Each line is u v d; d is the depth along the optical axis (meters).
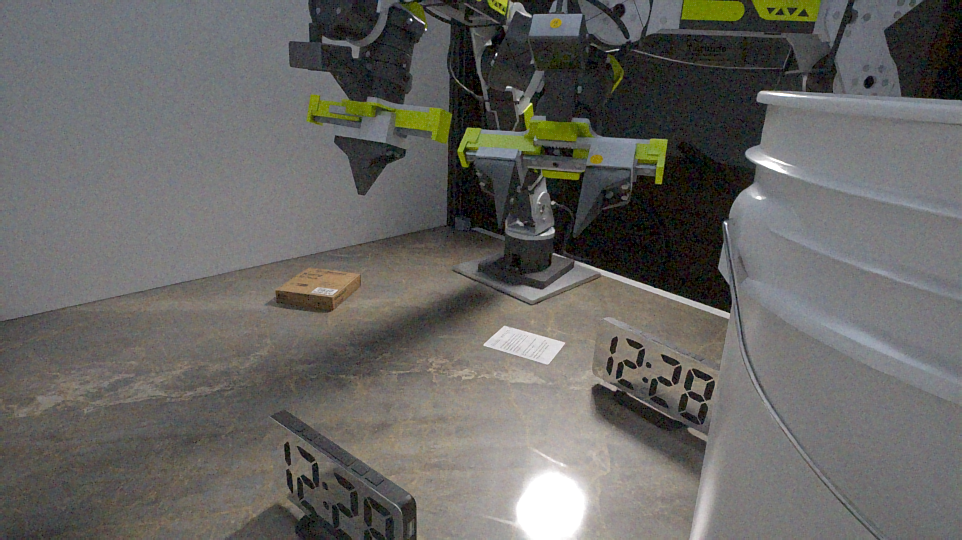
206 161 0.868
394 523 0.356
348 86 0.532
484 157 0.464
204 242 0.902
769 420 0.267
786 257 0.245
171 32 0.784
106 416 0.557
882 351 0.199
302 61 0.479
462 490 0.484
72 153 0.740
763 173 0.279
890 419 0.208
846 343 0.210
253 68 0.880
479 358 0.707
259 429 0.550
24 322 0.738
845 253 0.213
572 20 0.395
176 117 0.819
